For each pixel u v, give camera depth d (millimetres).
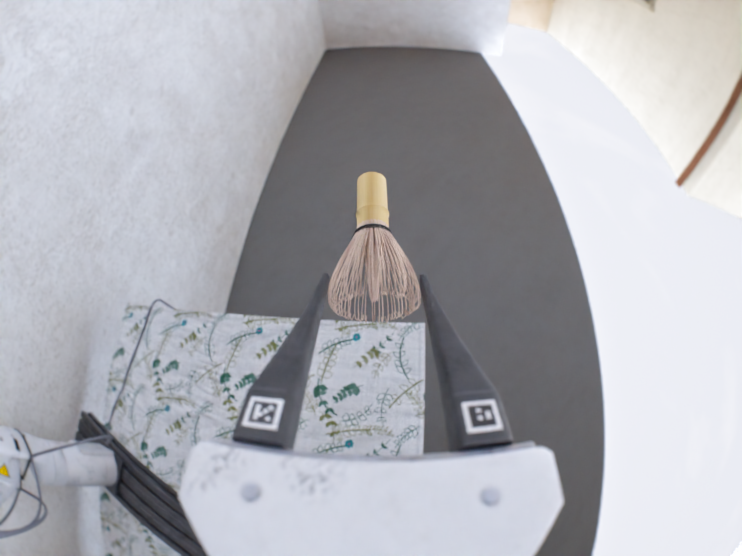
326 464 75
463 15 2305
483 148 1829
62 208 460
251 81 1390
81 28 306
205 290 1202
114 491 347
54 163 403
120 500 344
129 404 486
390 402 483
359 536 55
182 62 803
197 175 1077
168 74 752
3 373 256
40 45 205
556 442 993
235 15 1034
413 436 453
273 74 1655
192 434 462
